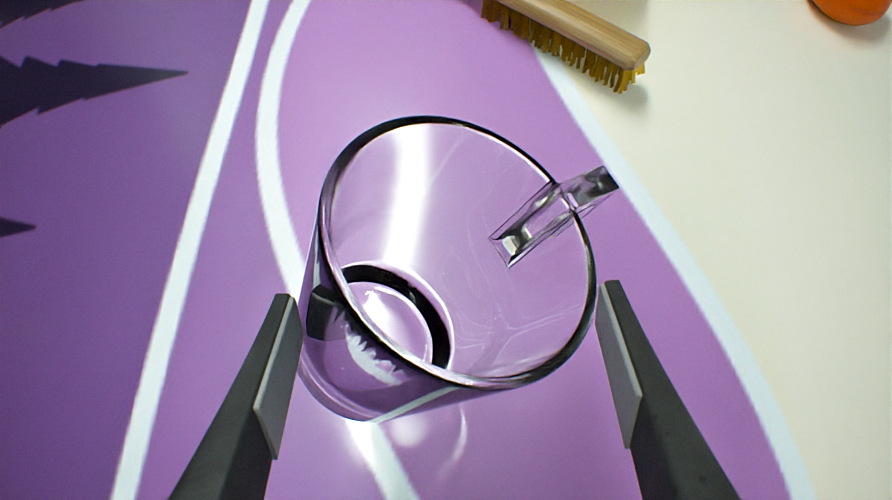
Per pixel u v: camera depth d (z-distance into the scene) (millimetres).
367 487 221
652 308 247
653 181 276
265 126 303
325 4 343
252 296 259
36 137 311
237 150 297
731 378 231
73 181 295
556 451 223
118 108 316
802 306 243
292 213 278
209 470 98
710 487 89
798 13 325
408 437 229
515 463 222
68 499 221
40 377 246
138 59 333
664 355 238
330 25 334
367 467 224
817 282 247
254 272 265
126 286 265
